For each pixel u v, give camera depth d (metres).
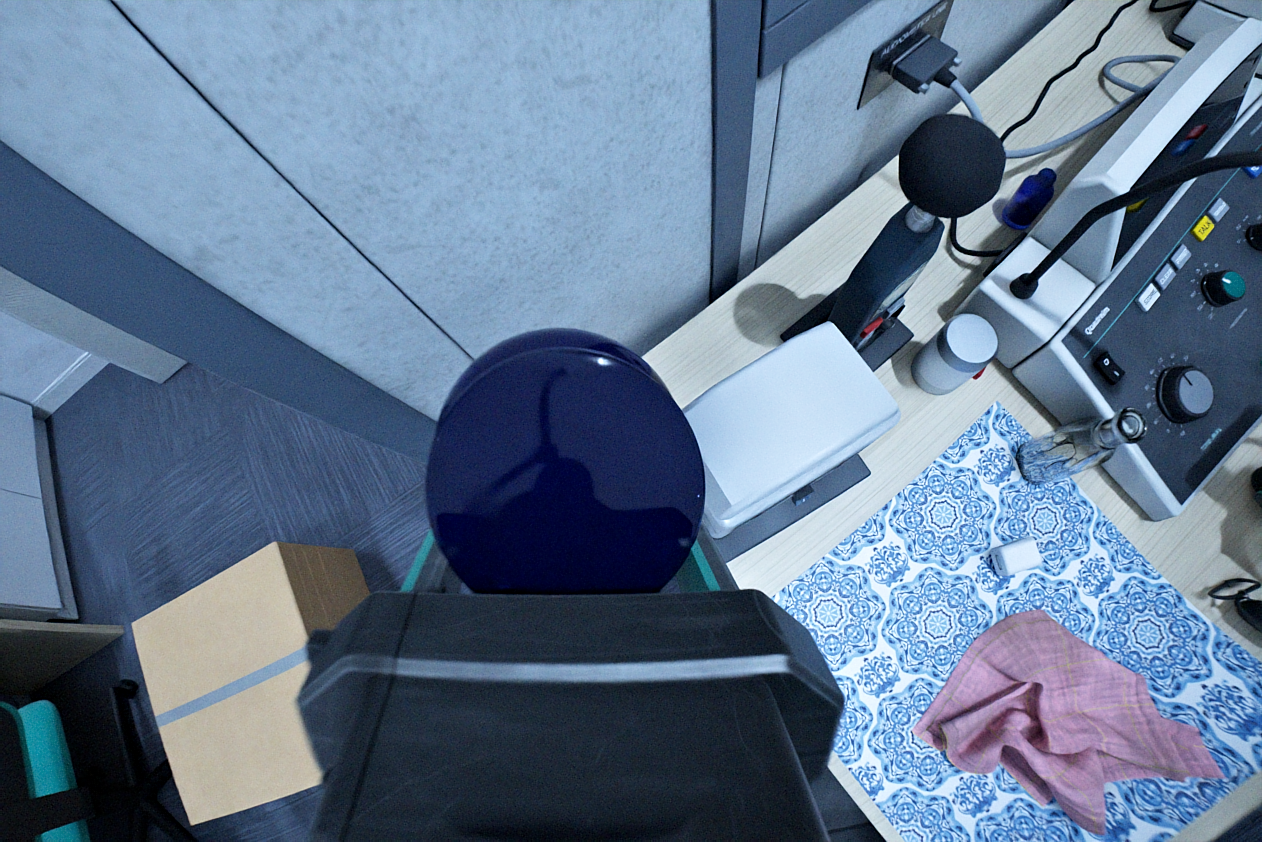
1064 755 0.317
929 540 0.439
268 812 1.102
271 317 0.290
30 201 0.175
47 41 0.150
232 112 0.203
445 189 0.294
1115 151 0.366
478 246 0.342
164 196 0.210
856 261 0.565
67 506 1.673
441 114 0.258
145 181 0.202
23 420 1.711
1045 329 0.408
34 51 0.149
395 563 1.304
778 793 0.074
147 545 1.519
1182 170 0.254
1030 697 0.353
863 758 0.379
